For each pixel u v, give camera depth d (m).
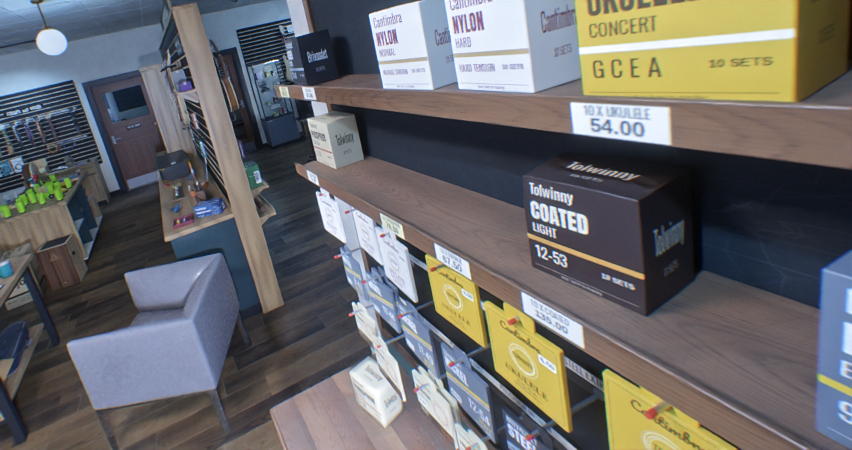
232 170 2.962
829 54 0.236
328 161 0.978
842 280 0.218
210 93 2.839
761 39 0.226
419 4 0.501
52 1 4.120
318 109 1.275
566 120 0.305
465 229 0.565
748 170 0.342
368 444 1.064
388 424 1.102
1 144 7.059
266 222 4.888
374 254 0.877
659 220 0.346
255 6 8.318
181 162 4.379
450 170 0.715
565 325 0.366
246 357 2.773
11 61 6.978
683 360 0.311
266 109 8.619
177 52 3.229
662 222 0.349
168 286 2.661
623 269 0.361
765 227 0.343
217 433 2.256
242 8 8.231
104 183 7.553
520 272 0.452
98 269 4.722
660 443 0.365
